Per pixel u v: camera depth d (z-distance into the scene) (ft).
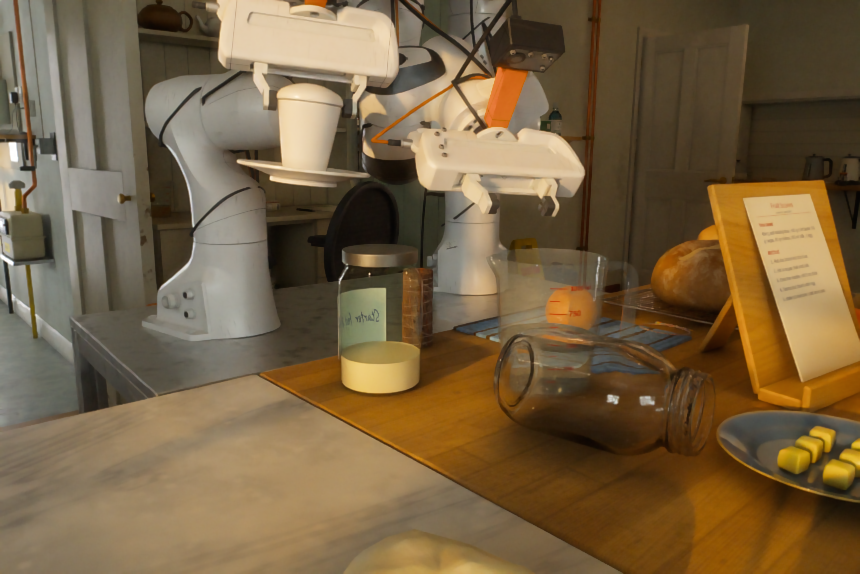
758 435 1.944
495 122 2.544
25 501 1.618
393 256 2.243
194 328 3.345
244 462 1.827
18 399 10.251
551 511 1.591
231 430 2.034
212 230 3.239
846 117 18.510
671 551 1.436
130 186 6.862
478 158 2.446
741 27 14.758
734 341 3.035
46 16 8.188
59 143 8.471
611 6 15.630
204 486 1.696
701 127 15.771
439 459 1.854
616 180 16.844
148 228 6.900
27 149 12.733
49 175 11.667
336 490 1.681
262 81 2.408
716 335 2.825
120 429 2.035
